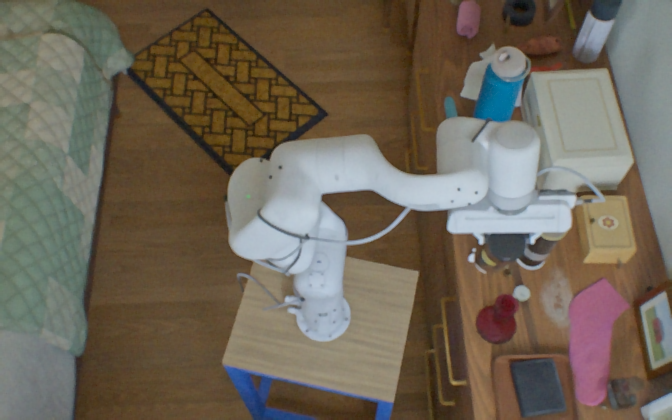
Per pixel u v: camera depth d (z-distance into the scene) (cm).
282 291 172.7
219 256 251.8
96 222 232.3
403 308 170.7
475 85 183.6
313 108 278.9
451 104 177.5
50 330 187.3
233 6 306.3
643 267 160.9
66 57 216.6
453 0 196.8
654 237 164.3
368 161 106.9
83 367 233.4
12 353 176.1
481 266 138.3
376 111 280.8
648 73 166.4
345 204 261.5
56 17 223.3
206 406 227.6
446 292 184.0
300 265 135.7
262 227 109.9
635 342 152.8
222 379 231.6
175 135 275.5
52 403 190.6
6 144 201.0
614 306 156.2
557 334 153.6
